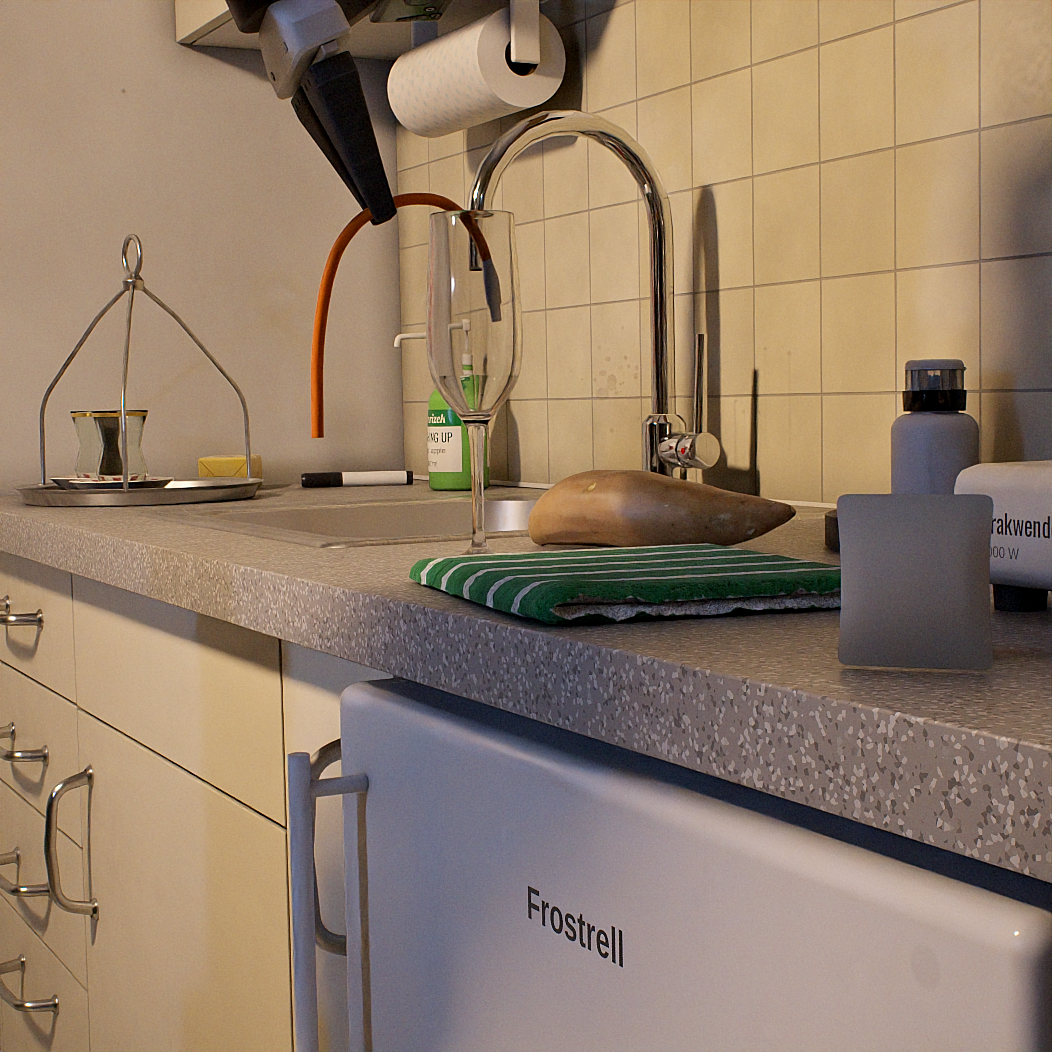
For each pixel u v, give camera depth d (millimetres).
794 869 622
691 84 1708
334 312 2296
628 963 726
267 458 2264
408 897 923
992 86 1349
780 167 1589
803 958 619
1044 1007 524
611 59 1835
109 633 1586
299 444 2283
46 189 2116
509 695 809
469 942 860
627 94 1811
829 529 1158
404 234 2314
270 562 1151
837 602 839
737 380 1666
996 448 1365
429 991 905
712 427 1707
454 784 866
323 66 1035
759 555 948
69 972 1802
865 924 588
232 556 1202
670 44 1736
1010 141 1335
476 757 842
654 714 698
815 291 1554
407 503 1776
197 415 2218
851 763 590
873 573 653
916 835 563
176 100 2183
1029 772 517
